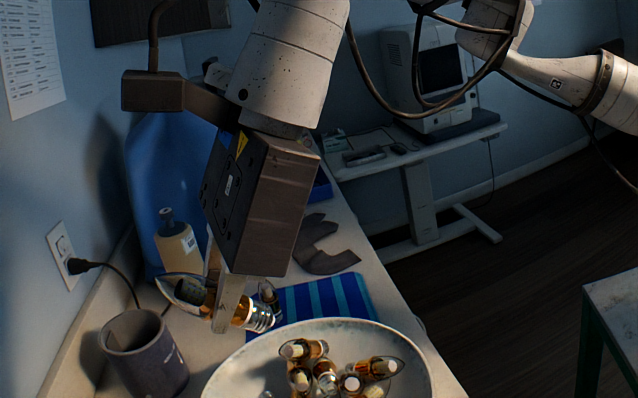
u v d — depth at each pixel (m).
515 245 1.862
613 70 0.461
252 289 0.668
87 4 0.844
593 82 0.462
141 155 0.697
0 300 0.271
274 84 0.255
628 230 1.687
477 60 2.570
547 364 1.030
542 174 2.607
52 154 0.545
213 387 0.344
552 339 1.149
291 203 0.222
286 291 0.654
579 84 0.469
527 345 1.155
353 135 2.199
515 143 2.637
